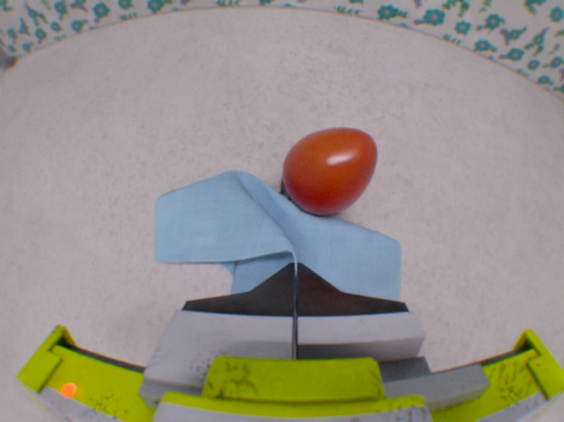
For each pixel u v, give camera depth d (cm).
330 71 24.2
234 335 7.0
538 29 17.5
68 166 21.3
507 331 18.0
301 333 7.0
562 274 19.3
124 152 21.7
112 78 24.1
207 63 24.3
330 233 17.9
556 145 23.9
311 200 16.4
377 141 22.3
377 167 21.6
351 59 24.8
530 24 17.6
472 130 23.2
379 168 21.6
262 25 26.0
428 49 26.2
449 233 20.3
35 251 19.1
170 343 6.5
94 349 17.2
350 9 26.0
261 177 21.2
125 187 20.8
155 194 20.7
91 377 5.8
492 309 18.6
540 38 18.6
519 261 19.7
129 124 22.4
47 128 22.6
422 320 18.6
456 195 21.2
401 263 19.7
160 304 18.6
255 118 22.6
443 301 18.9
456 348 17.9
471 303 18.8
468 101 24.2
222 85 23.5
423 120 23.1
